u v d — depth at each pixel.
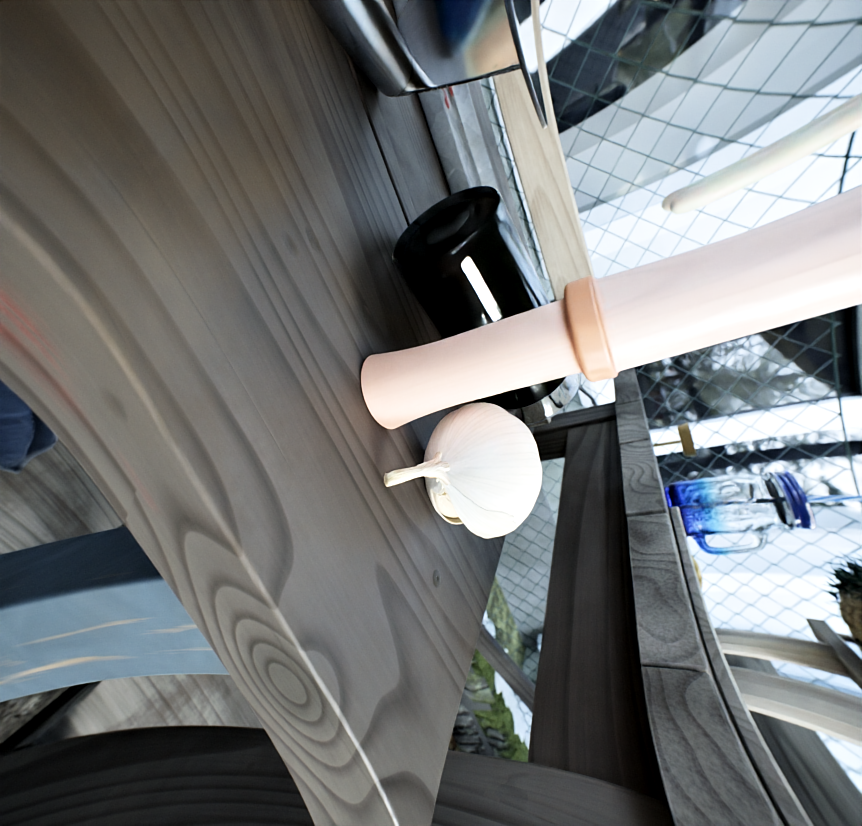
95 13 0.123
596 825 0.232
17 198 0.095
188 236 0.124
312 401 0.155
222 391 0.123
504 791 0.254
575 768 0.256
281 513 0.132
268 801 0.307
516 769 0.260
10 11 0.109
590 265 0.460
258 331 0.140
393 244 0.243
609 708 0.276
